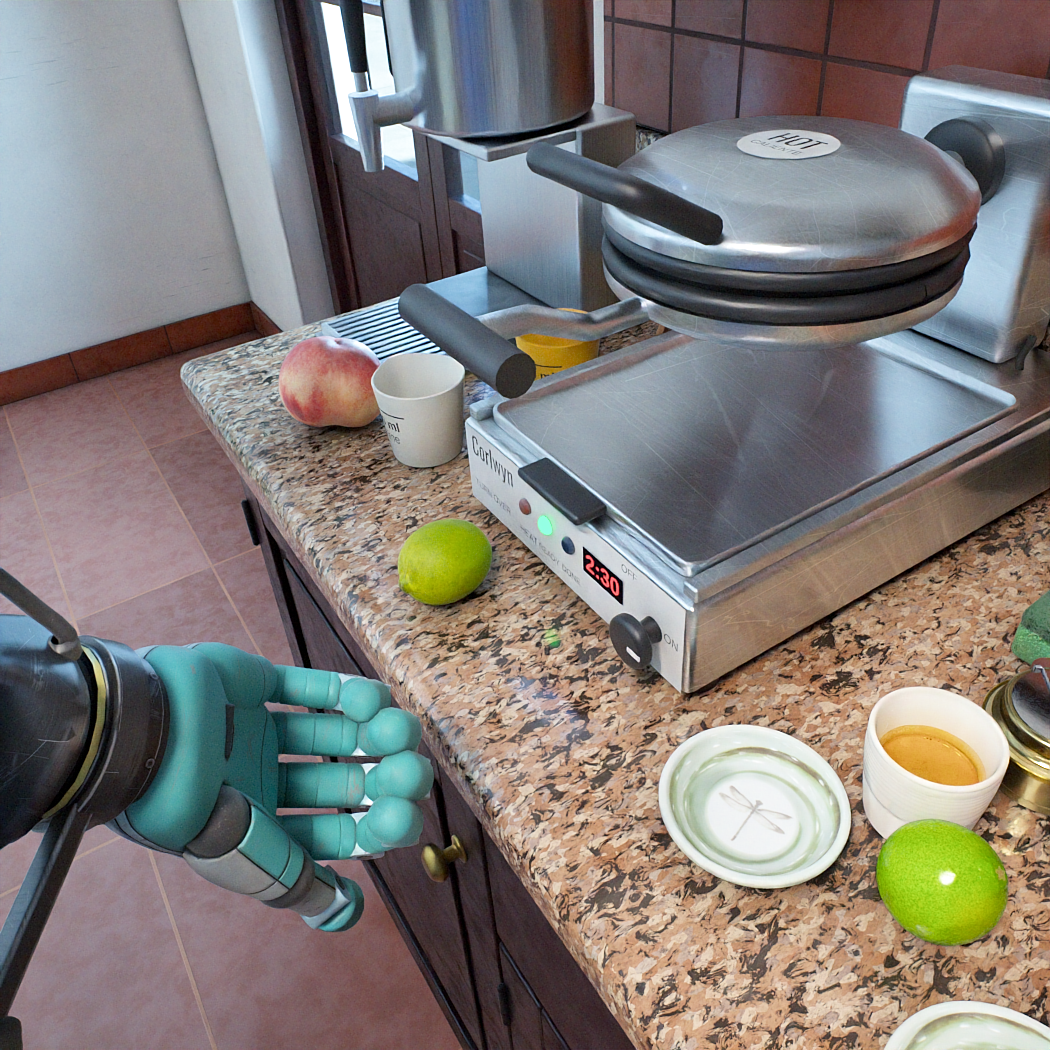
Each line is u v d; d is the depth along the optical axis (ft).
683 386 2.278
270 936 4.618
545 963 2.081
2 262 8.758
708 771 1.658
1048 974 1.371
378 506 2.436
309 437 2.740
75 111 8.492
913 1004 1.350
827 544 1.794
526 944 2.172
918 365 2.277
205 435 8.592
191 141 9.138
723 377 2.300
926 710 1.576
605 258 1.906
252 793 1.295
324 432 2.758
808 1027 1.334
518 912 2.127
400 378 2.634
